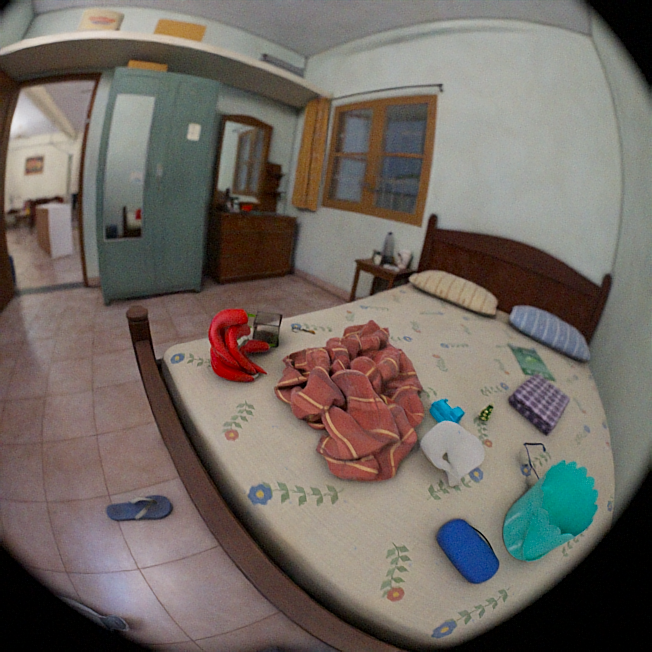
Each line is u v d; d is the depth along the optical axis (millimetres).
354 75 1991
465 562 115
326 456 360
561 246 967
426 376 641
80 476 443
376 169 2051
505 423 424
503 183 1239
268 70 1722
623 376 288
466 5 746
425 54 1372
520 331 994
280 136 2705
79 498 357
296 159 2857
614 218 576
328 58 2184
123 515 388
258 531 239
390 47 1591
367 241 2240
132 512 415
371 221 2177
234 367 541
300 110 2683
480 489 266
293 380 520
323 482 326
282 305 2209
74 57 806
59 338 1095
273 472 336
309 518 257
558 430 335
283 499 288
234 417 446
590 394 415
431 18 1123
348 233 2402
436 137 1557
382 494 299
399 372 584
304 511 269
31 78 665
